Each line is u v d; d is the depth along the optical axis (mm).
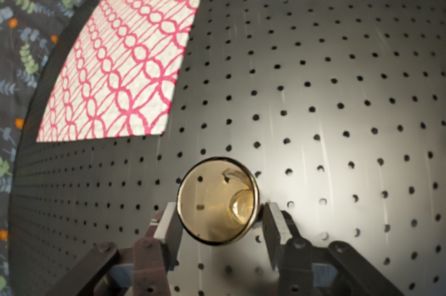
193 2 279
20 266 315
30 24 446
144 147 234
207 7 268
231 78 215
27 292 285
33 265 286
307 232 151
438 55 133
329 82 175
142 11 333
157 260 78
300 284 60
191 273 175
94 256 75
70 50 453
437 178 117
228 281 162
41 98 451
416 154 130
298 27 203
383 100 152
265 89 197
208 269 171
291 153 173
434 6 140
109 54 327
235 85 211
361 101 160
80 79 349
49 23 519
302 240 87
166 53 261
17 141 449
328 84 175
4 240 363
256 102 197
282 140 178
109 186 242
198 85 229
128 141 250
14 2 358
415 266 108
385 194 140
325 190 155
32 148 389
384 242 125
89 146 279
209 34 253
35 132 404
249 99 201
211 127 207
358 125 156
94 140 277
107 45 344
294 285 60
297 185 164
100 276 69
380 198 136
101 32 382
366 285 59
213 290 164
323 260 82
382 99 153
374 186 140
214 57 232
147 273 65
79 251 236
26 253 307
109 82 296
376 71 160
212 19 255
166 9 301
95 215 238
